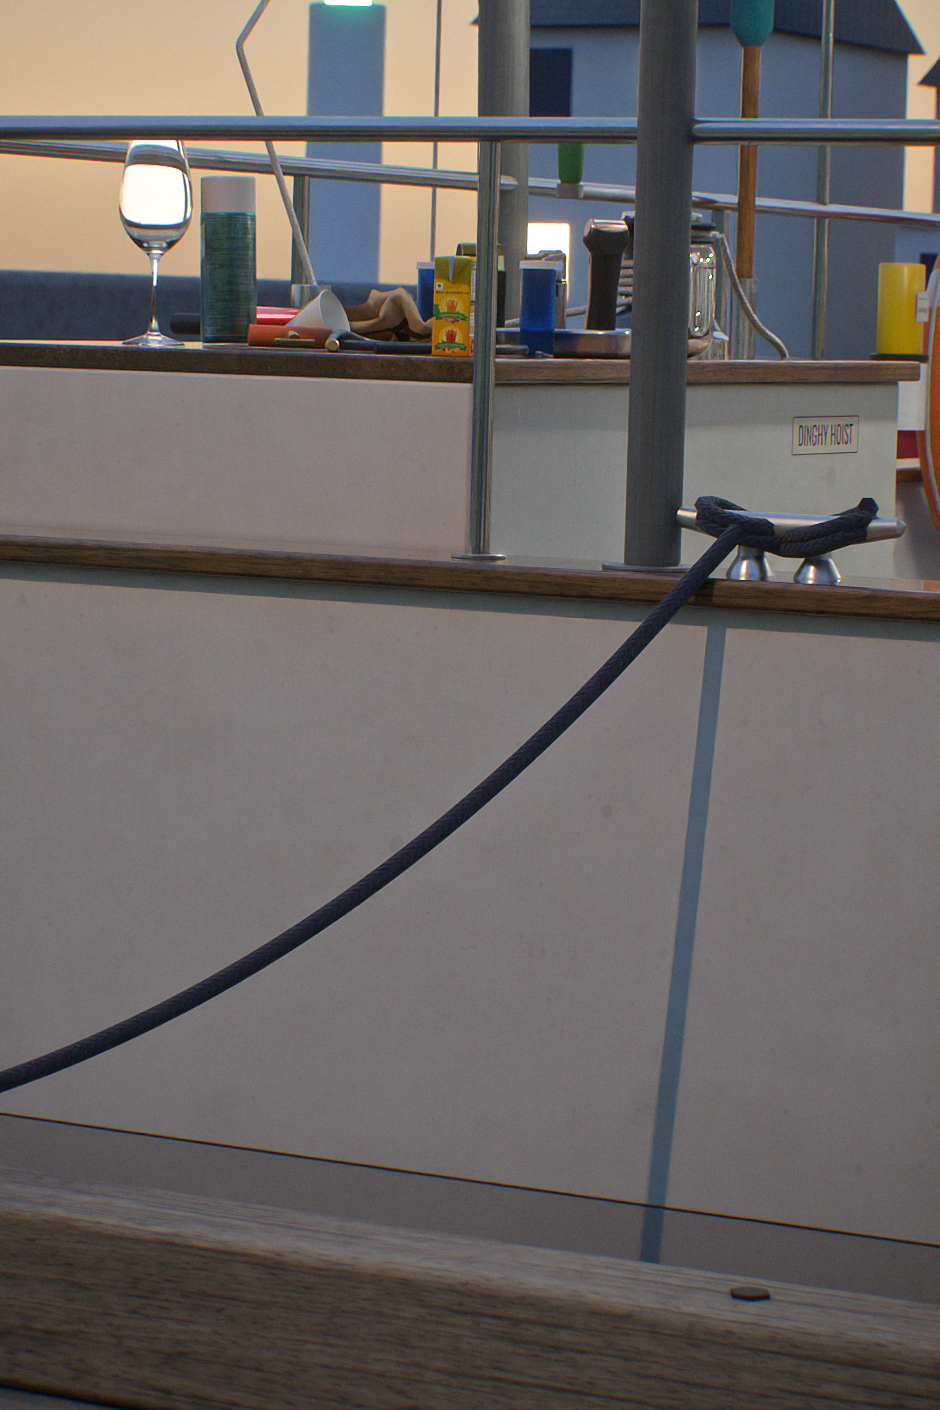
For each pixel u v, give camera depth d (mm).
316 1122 4259
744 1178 4030
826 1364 2974
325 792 4230
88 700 4362
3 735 4417
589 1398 3067
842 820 3958
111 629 4343
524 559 4201
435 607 4157
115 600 4339
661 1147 4071
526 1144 4143
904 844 3929
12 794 4416
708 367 4703
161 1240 3242
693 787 4031
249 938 4284
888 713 3929
